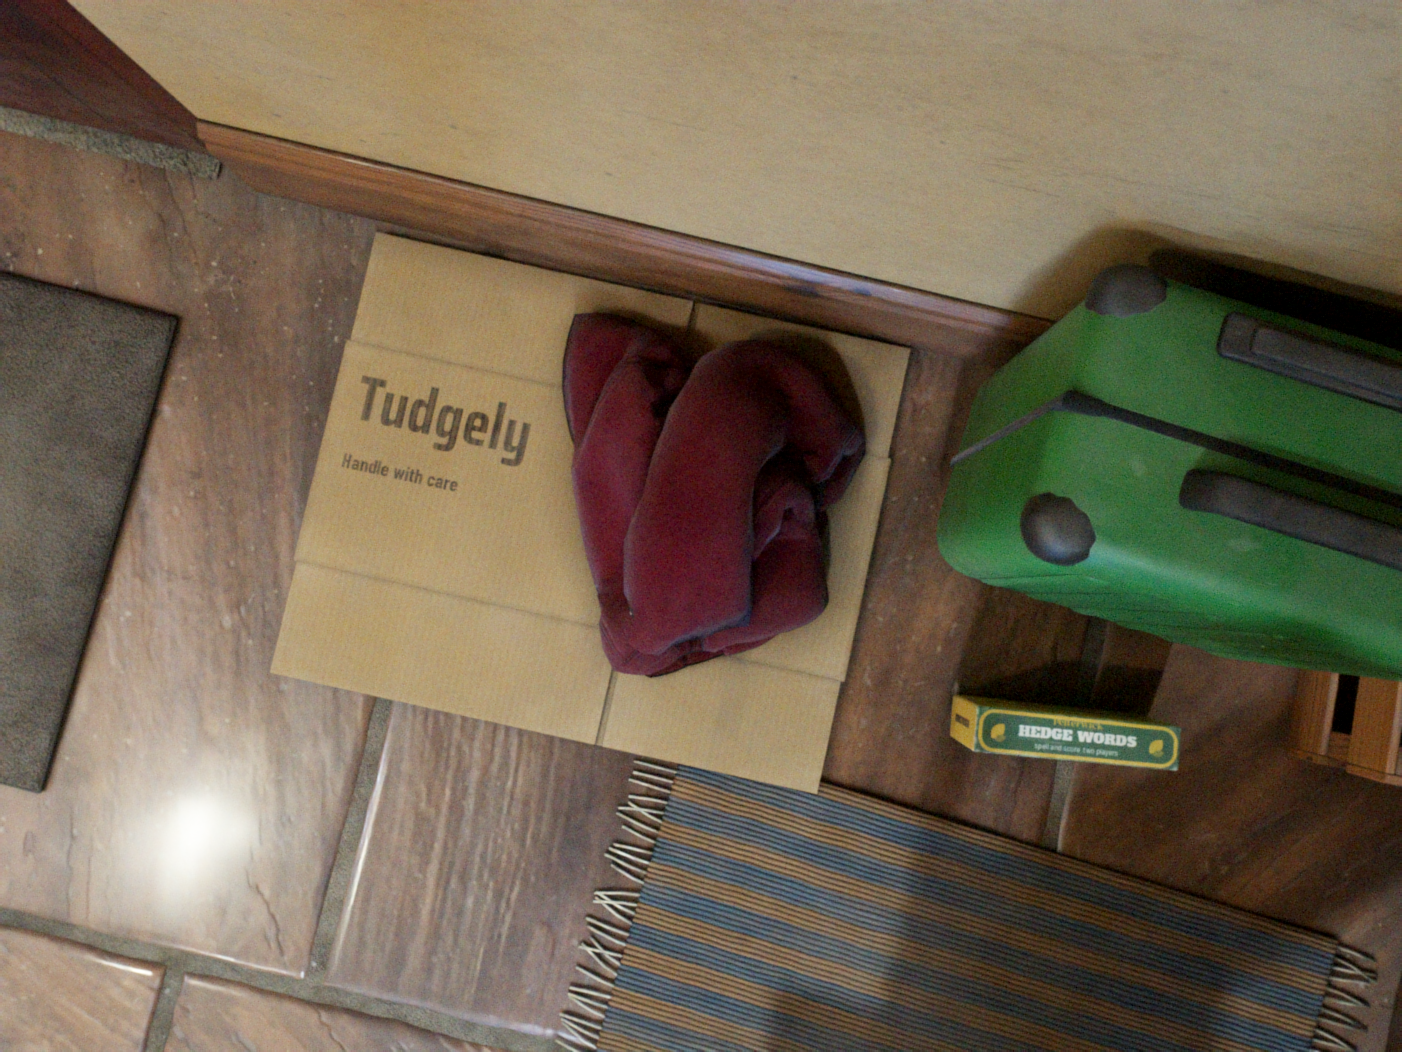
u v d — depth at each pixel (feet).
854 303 4.447
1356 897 4.788
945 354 4.895
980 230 3.581
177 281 4.932
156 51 3.752
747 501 4.290
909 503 4.880
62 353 4.876
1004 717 4.368
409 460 4.846
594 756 4.819
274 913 4.785
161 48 3.714
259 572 4.861
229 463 4.886
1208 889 4.792
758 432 4.402
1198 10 2.175
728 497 4.289
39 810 4.809
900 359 4.879
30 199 4.953
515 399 4.865
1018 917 4.760
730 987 4.744
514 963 4.775
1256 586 3.125
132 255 4.938
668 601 4.351
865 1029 4.729
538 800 4.810
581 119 3.458
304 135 4.264
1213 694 4.838
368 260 4.938
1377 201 2.764
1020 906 4.762
